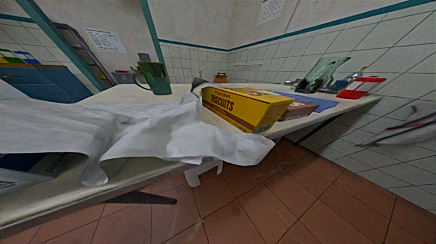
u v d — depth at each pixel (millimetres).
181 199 569
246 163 111
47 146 56
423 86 475
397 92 532
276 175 729
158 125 89
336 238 455
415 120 502
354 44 595
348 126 723
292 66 896
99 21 2102
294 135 1083
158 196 353
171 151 89
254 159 109
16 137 53
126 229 455
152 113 182
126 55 2632
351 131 718
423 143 517
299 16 760
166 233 449
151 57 2868
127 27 2307
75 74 1087
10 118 60
